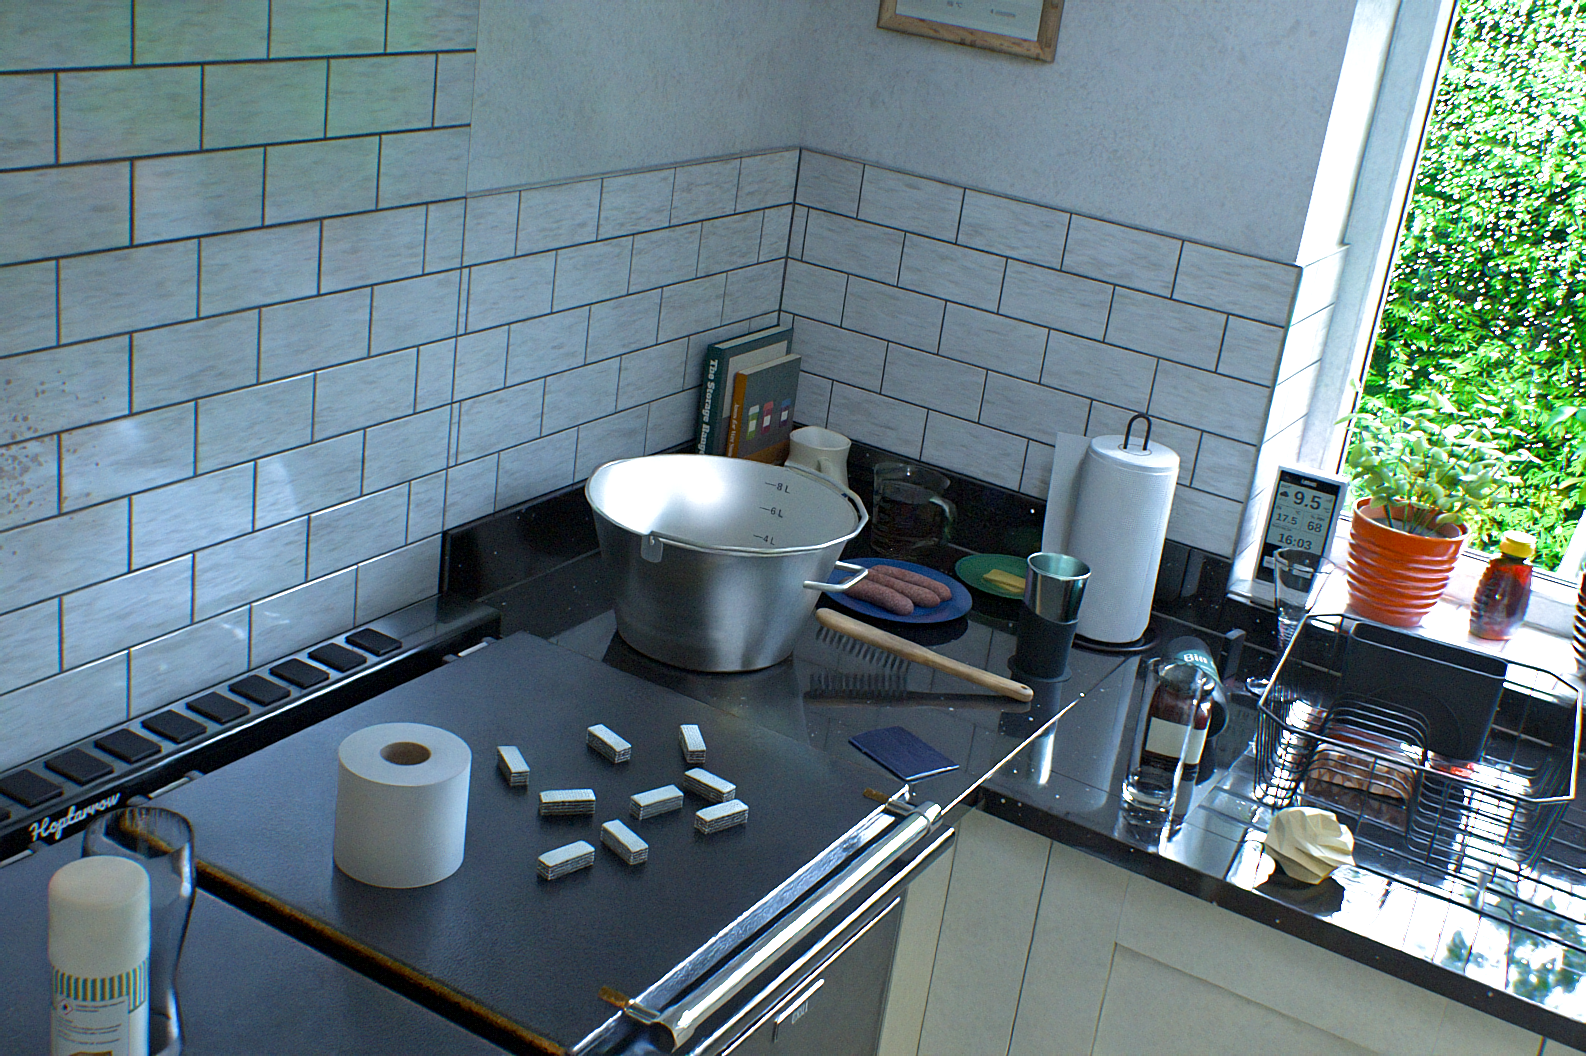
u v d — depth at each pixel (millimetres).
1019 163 2435
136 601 1753
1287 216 2275
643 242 2313
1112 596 2325
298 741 1779
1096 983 1973
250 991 1416
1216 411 2371
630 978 1498
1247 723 2190
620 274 2290
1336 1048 1859
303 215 1793
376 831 1552
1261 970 1871
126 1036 1163
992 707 2136
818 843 1735
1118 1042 1986
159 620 1786
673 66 2275
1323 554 2414
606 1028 1440
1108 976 1973
